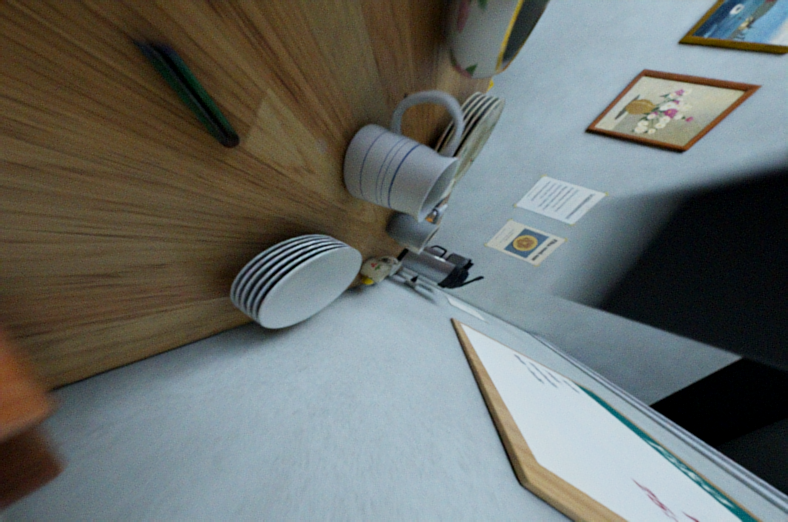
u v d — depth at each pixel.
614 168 1.012
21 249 0.061
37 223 0.060
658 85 0.923
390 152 0.128
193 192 0.086
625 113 0.971
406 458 0.144
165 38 0.055
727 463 0.441
